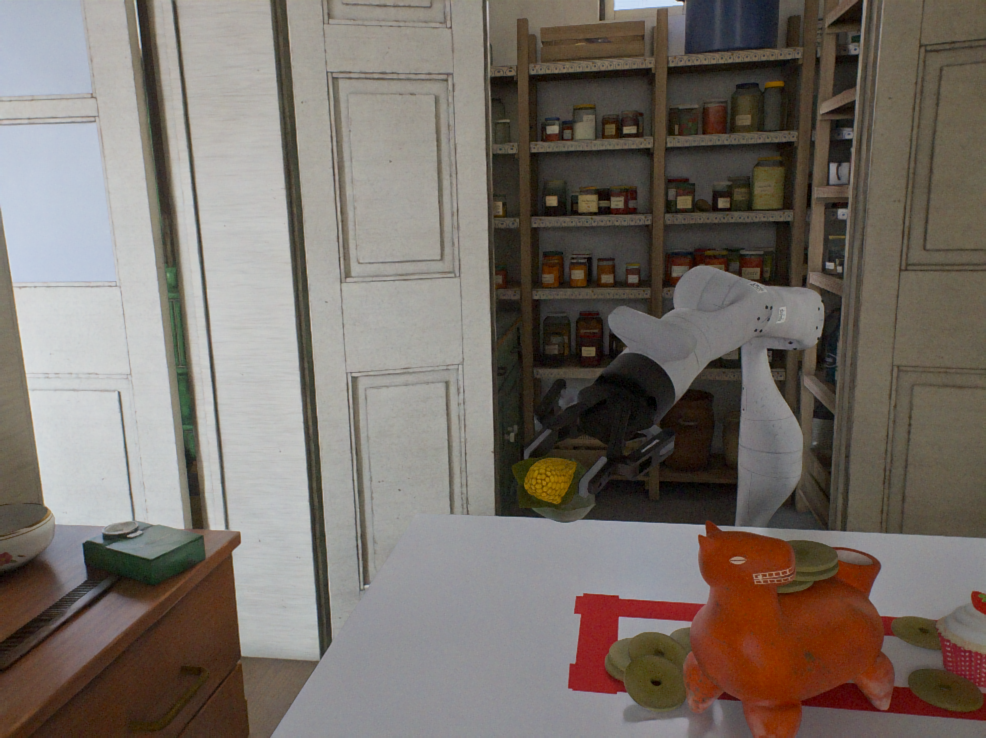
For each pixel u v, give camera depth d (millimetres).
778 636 615
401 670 757
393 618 852
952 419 1845
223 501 2088
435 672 752
